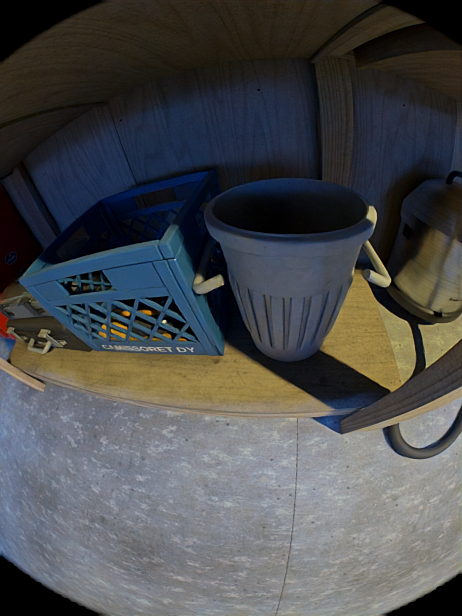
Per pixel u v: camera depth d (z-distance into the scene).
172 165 0.536
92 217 0.432
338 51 0.157
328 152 0.440
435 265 0.411
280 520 0.305
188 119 0.415
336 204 0.255
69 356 0.471
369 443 0.394
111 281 0.254
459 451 0.285
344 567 0.161
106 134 0.418
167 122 0.417
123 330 0.365
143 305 0.531
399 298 0.566
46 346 0.436
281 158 0.509
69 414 0.527
